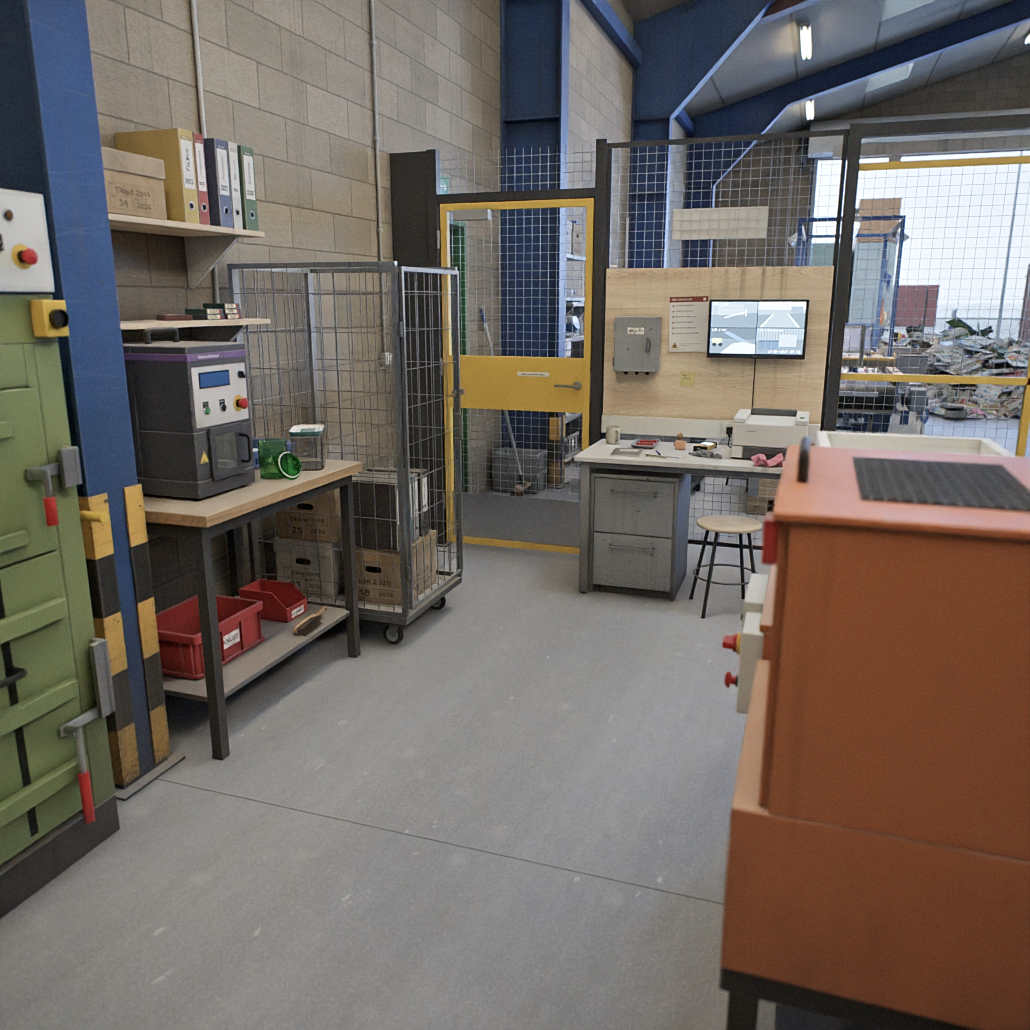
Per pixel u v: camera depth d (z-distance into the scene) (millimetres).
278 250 4111
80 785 2312
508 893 2278
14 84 2377
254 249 3937
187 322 3131
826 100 16740
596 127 9406
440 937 2120
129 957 2054
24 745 2188
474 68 6142
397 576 3912
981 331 13641
